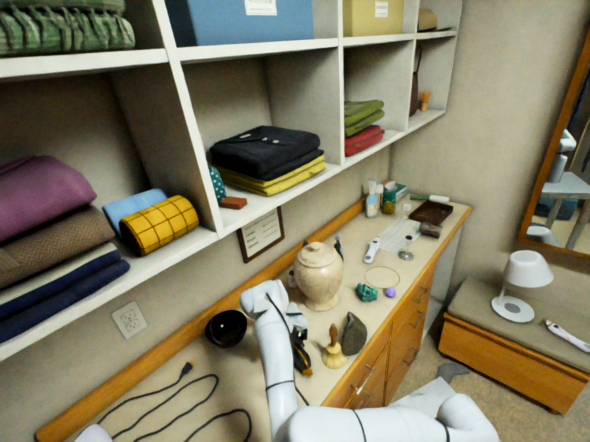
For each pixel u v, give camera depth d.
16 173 0.512
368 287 1.158
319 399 0.839
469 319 1.570
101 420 0.847
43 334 0.459
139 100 0.627
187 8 0.517
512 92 1.378
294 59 0.902
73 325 0.775
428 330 1.940
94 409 0.853
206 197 0.616
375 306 1.121
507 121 1.438
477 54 1.403
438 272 2.041
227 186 0.902
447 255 1.937
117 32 0.424
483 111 1.486
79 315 0.490
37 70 0.373
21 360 0.710
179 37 0.572
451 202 1.776
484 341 1.580
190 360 0.997
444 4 1.377
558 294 1.624
